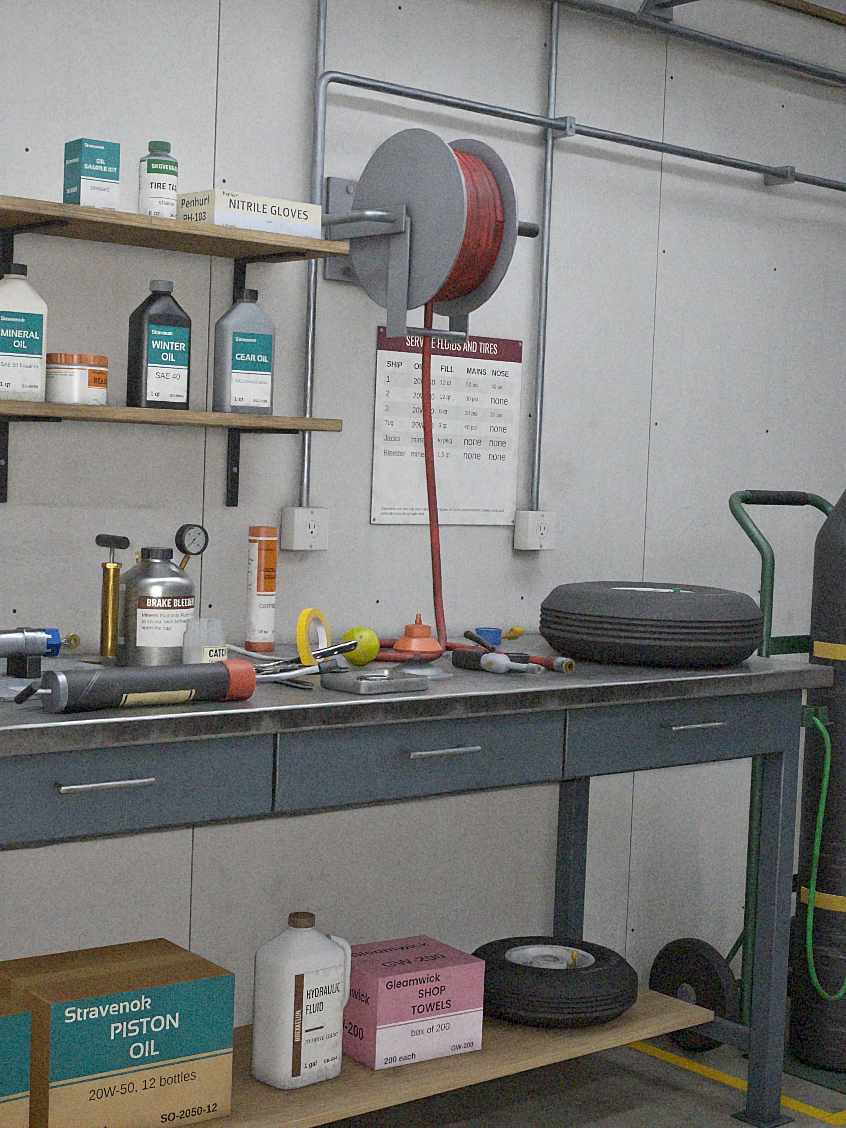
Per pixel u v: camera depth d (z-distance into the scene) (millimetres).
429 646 2949
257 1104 2942
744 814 4364
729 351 4208
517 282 3749
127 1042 2764
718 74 4116
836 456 4505
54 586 3087
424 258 3214
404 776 2770
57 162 3035
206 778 2529
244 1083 3039
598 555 3965
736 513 3832
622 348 3969
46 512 3067
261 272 3324
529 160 3747
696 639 3218
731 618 3251
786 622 4419
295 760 2630
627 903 4111
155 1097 2802
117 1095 2760
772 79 4243
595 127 3867
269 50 3301
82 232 2974
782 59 4207
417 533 3617
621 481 3997
